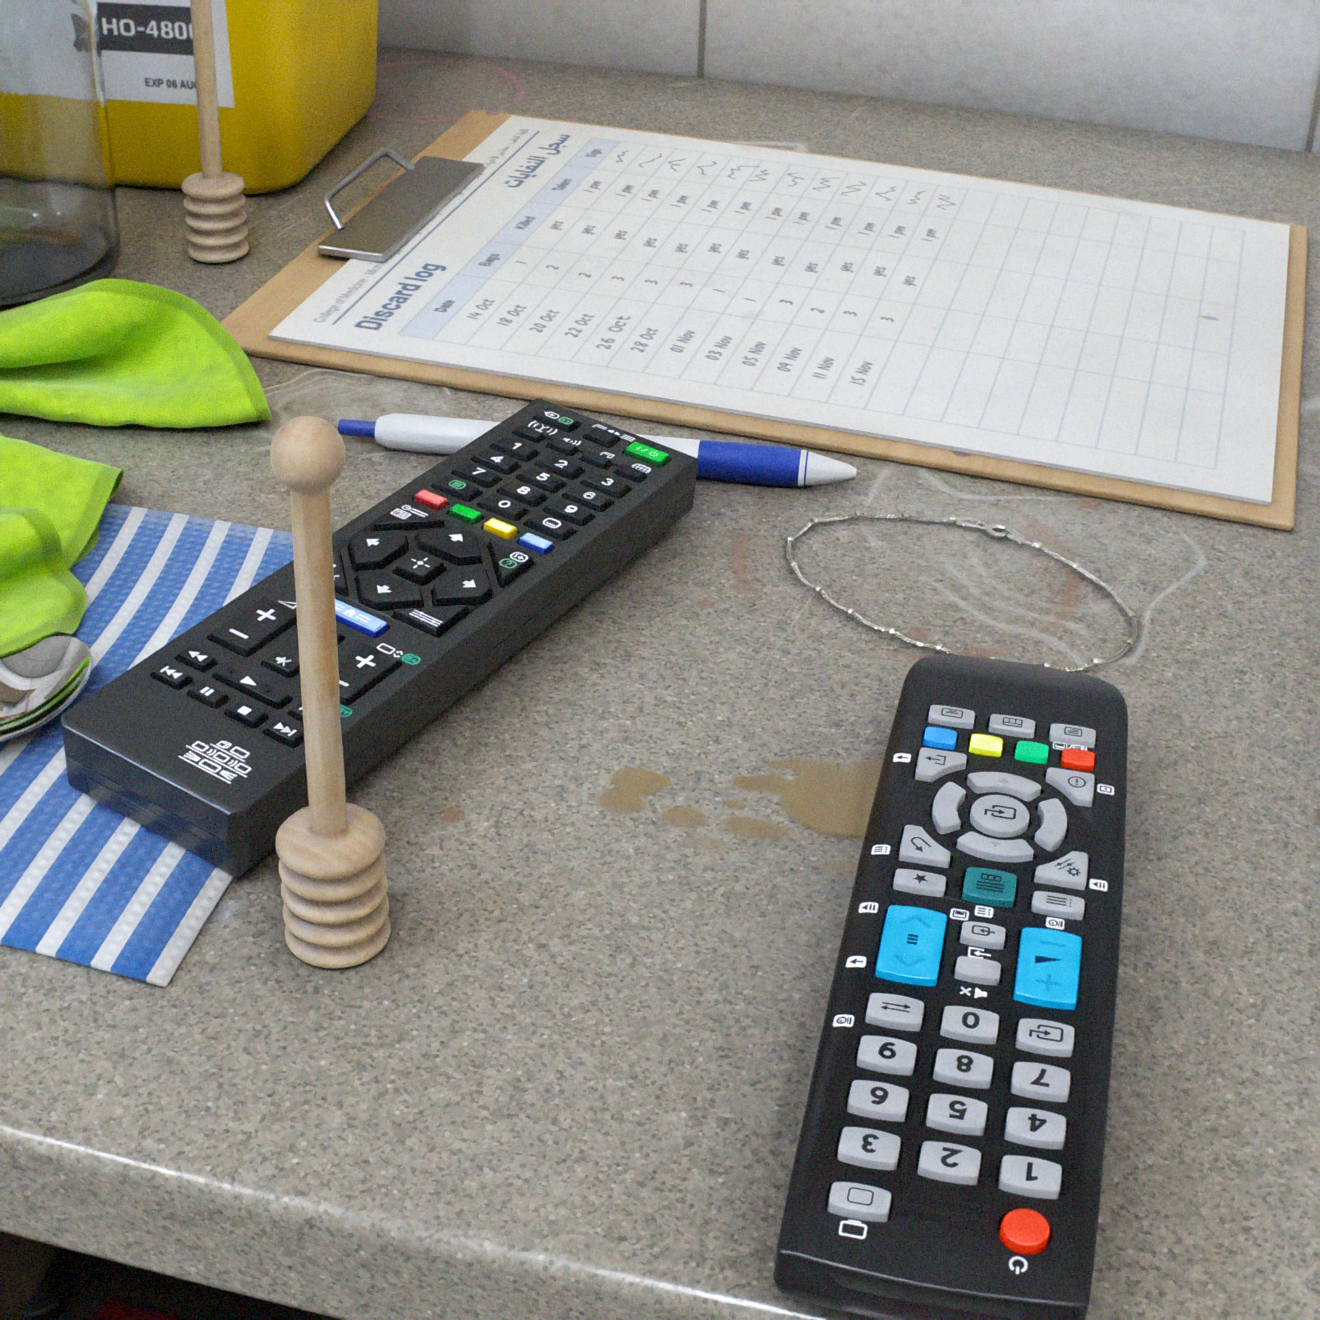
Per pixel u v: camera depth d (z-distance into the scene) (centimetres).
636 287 62.9
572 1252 32.2
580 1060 35.8
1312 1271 32.1
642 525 49.2
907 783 39.4
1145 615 48.7
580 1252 32.2
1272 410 57.2
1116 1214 33.1
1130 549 51.3
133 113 68.3
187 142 68.5
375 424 54.2
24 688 44.2
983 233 67.6
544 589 45.9
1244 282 65.0
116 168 69.7
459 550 46.2
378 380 58.0
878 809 38.9
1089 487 53.4
